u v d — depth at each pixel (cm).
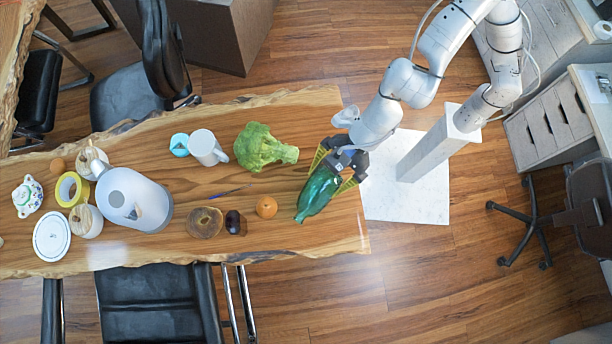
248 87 185.2
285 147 87.9
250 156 80.1
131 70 135.0
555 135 139.8
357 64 193.4
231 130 95.2
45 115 128.1
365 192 168.7
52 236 80.8
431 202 168.6
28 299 139.7
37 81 127.9
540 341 146.6
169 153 92.1
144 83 133.2
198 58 176.5
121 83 133.0
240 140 82.3
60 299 84.8
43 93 128.7
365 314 151.1
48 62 134.2
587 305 153.4
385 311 151.8
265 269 155.8
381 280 156.6
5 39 103.5
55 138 169.9
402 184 170.9
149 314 99.6
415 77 55.2
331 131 96.5
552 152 143.7
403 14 208.8
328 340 146.4
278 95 100.1
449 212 168.6
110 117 127.5
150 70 94.7
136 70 135.0
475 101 89.6
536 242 164.9
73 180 86.0
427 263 160.0
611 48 117.8
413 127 182.6
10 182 85.7
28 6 109.6
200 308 86.4
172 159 91.6
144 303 101.2
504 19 56.5
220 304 149.1
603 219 84.6
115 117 127.7
